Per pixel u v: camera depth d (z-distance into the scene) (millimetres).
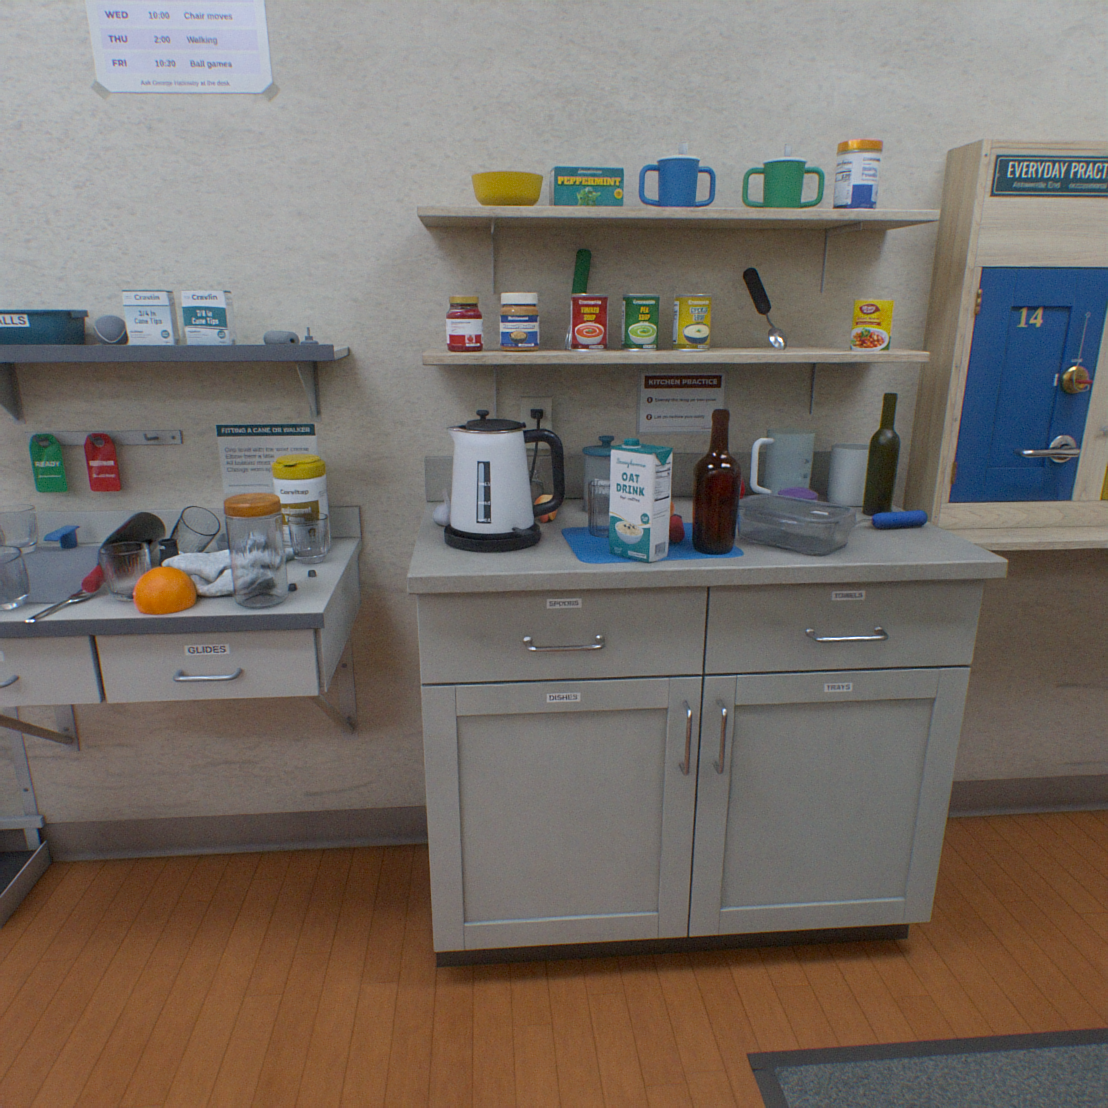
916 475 1917
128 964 1737
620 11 1634
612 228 1749
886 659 1522
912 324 1859
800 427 1907
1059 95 1745
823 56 1687
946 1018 1606
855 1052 1529
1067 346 1770
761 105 1704
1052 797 2258
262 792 2063
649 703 1509
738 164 1733
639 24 1644
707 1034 1570
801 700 1533
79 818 2043
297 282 1729
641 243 1763
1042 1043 1546
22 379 1740
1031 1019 1604
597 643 1466
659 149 1712
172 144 1638
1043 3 1692
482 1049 1539
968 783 2222
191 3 1571
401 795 2098
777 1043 1551
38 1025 1589
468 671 1461
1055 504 1873
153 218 1673
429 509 1795
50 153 1625
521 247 1745
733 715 1530
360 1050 1536
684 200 1608
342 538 1868
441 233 1725
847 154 1601
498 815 1560
